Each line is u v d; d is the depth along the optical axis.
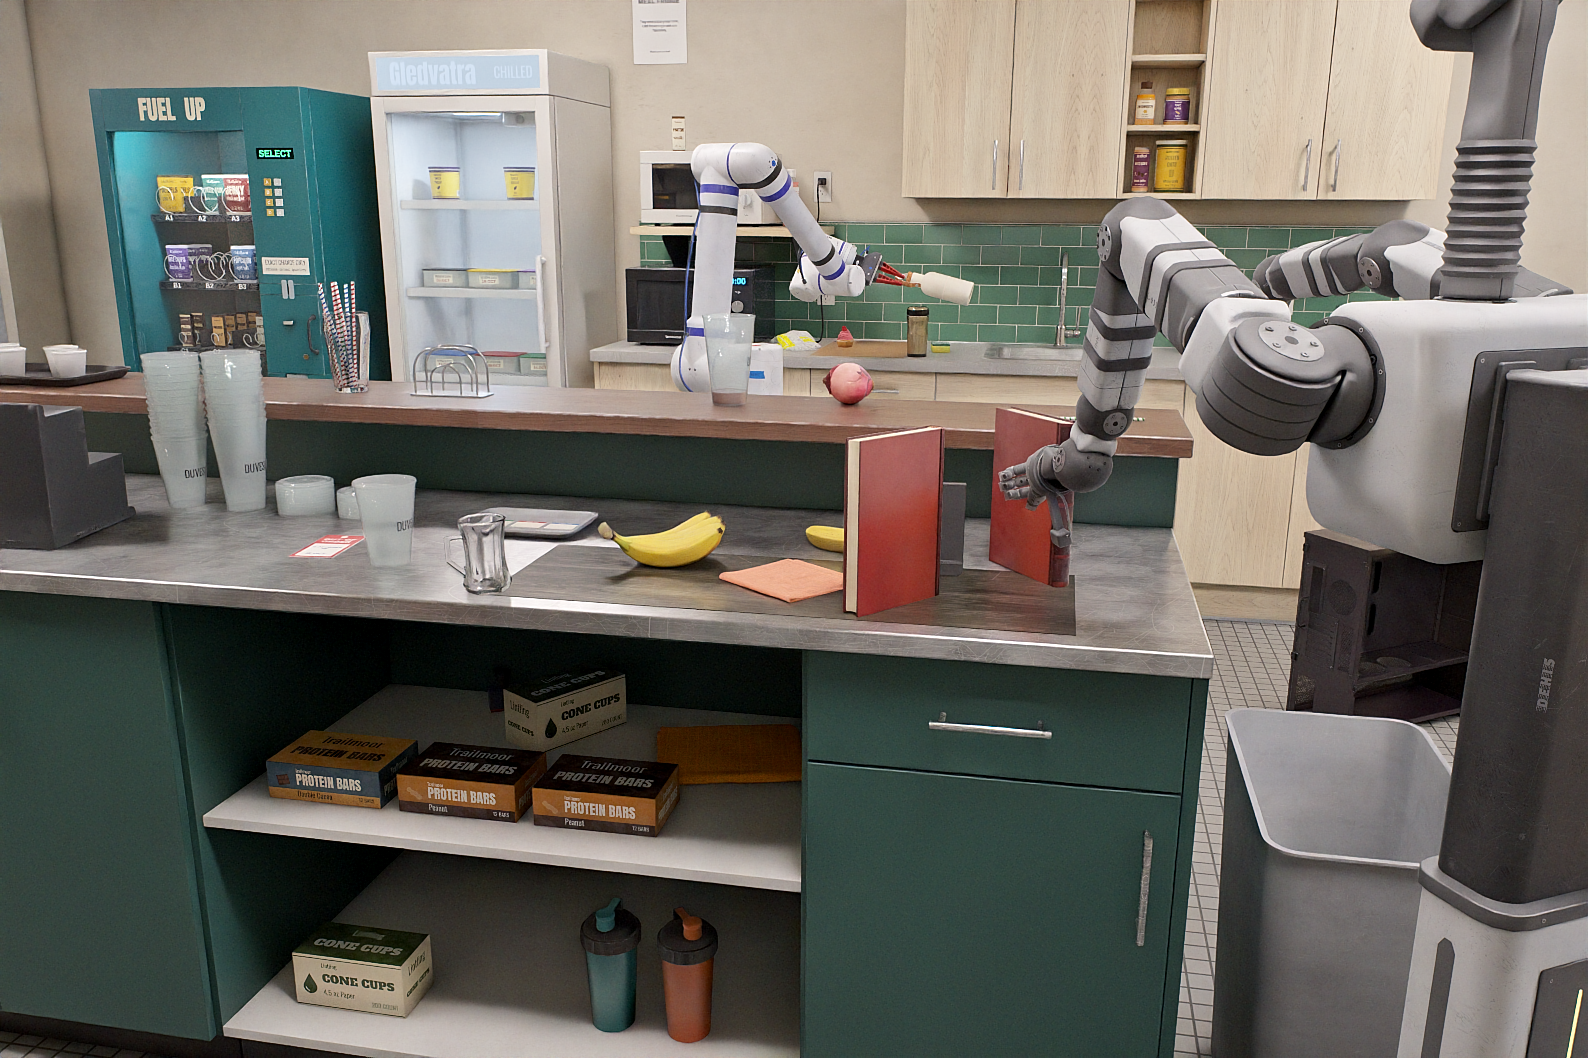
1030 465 1.614
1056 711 1.657
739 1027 2.107
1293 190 4.338
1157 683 1.621
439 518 2.229
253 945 2.172
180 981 2.068
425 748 2.271
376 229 5.102
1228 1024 2.029
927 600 1.782
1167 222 1.322
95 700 1.959
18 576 1.899
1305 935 1.698
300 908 2.306
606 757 2.239
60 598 1.924
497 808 1.999
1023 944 1.751
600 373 4.731
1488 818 1.110
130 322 4.912
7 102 5.382
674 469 2.351
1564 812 1.100
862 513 1.671
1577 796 1.101
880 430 2.128
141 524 2.175
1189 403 4.340
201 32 5.313
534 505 2.329
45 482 1.983
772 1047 2.058
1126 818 1.675
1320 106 4.256
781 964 2.282
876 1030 1.832
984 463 2.234
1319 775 2.137
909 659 1.679
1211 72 4.309
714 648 2.426
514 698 2.259
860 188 4.943
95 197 5.601
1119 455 2.064
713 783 2.141
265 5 5.229
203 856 2.027
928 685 1.683
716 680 2.443
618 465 2.371
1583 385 0.998
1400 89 4.197
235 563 1.946
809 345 4.757
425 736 2.322
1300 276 1.674
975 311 4.965
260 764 2.162
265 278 4.750
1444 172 4.529
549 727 2.246
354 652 2.438
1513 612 1.069
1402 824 2.100
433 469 2.448
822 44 4.837
